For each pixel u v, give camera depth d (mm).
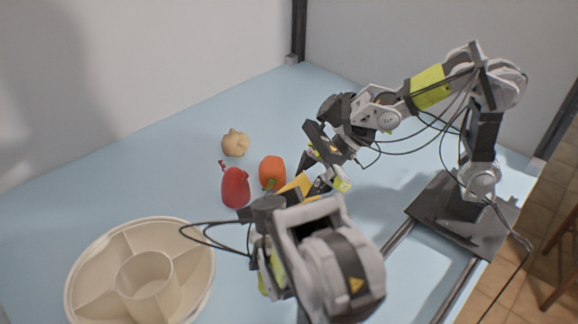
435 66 682
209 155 1026
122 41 944
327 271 315
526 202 2129
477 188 770
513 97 628
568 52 883
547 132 962
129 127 1074
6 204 866
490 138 697
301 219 386
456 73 620
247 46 1277
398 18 1137
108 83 967
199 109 1200
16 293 699
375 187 952
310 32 1404
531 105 995
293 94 1291
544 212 2074
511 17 930
